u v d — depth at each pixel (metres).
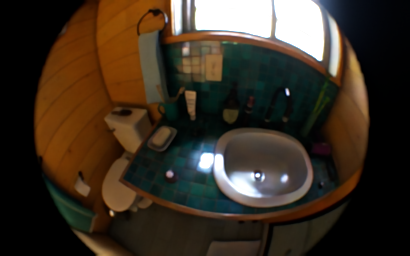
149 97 0.474
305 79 0.301
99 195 0.482
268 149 0.466
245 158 0.489
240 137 0.440
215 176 0.295
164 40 0.342
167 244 0.461
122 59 0.444
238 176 0.422
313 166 0.259
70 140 0.305
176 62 0.421
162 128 0.451
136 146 0.672
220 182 0.278
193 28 0.400
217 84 0.454
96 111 0.558
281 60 0.302
